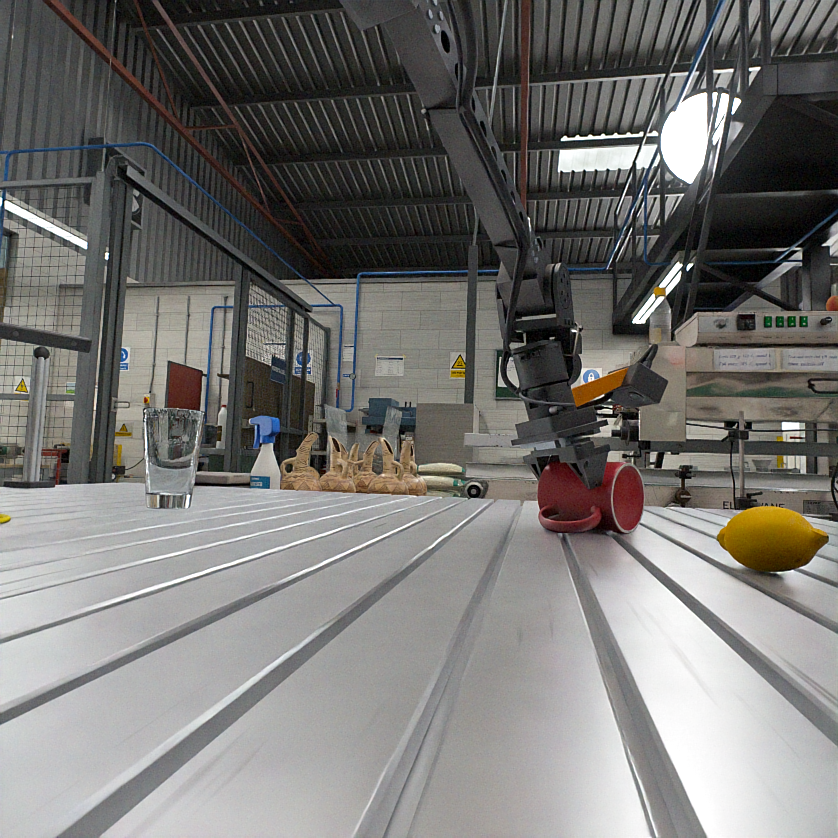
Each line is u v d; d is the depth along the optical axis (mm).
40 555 404
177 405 5867
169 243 8983
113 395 2913
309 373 6173
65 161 6923
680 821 132
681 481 1707
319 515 763
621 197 5411
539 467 732
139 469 6399
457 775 137
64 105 6906
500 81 8482
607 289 5753
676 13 7412
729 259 4160
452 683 226
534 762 144
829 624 298
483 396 5861
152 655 211
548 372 672
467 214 12177
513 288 614
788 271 13692
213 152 10191
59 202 6846
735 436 1622
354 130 9815
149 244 8511
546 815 122
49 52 6659
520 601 315
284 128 9879
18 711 170
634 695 194
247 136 10114
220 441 4293
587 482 643
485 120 520
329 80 8772
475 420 2880
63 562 381
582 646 239
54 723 156
